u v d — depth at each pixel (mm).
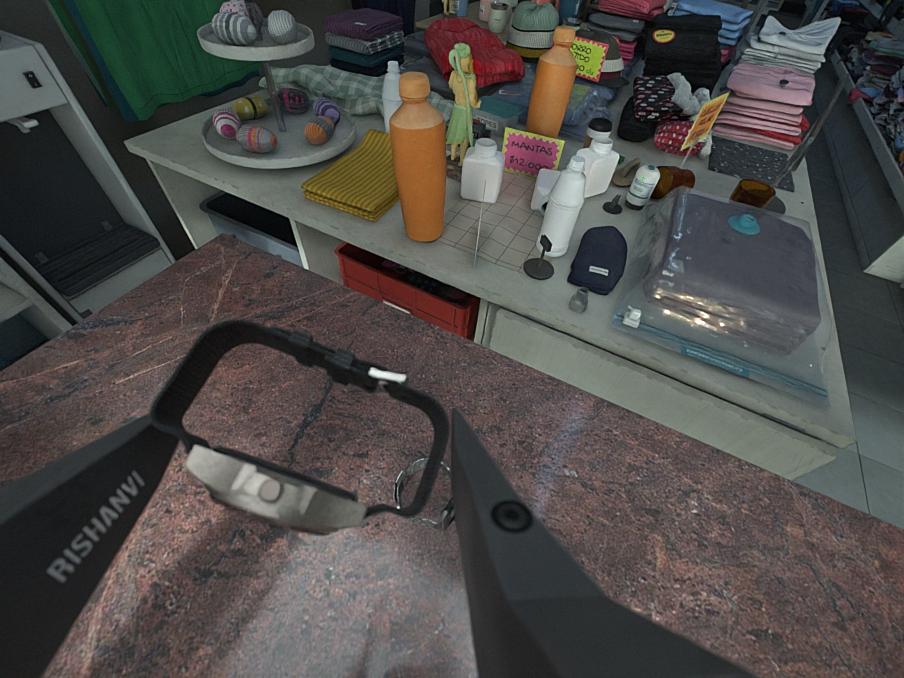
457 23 1502
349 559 359
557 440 451
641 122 1186
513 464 428
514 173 1045
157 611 325
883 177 2321
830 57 3921
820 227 2403
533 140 972
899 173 2107
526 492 410
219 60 1247
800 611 359
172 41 1113
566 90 975
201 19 1159
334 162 952
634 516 402
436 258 800
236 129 965
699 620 348
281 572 349
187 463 89
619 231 875
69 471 80
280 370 484
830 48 3889
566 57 932
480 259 808
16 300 926
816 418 616
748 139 1313
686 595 360
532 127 1049
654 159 1172
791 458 645
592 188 972
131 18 1021
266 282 580
